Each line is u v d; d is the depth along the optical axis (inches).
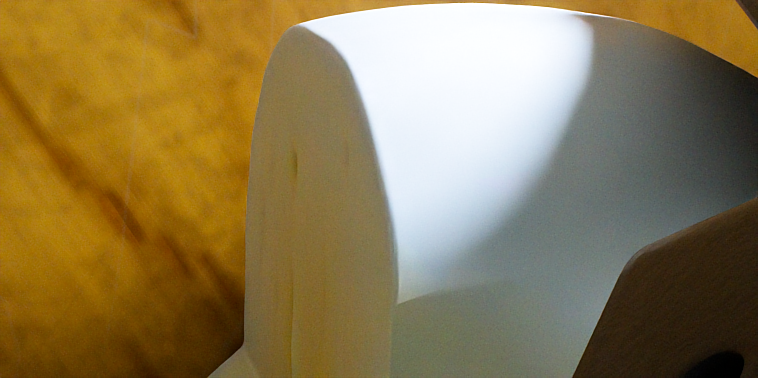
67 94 5.06
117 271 5.21
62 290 5.18
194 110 5.17
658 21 5.50
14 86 5.01
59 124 5.07
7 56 4.99
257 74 5.19
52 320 5.19
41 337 5.19
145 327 5.27
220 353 5.35
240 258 5.30
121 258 5.20
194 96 5.16
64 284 5.17
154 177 5.18
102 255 5.19
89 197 5.14
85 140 5.10
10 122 5.03
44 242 5.13
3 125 5.03
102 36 5.05
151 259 5.23
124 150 5.14
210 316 5.32
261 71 5.19
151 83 5.11
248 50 5.17
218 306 5.32
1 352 5.17
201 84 5.15
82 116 5.08
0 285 5.12
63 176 5.10
